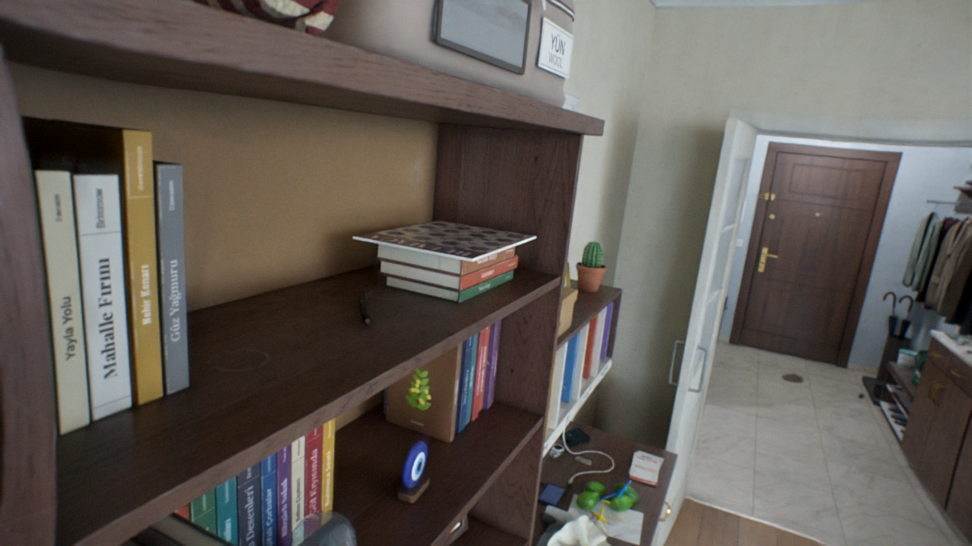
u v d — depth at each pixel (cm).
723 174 220.3
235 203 72.5
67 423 41.2
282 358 58.2
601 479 204.2
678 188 291.9
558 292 107.7
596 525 169.6
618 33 229.3
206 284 70.8
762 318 591.9
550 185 104.9
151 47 26.4
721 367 536.1
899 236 526.0
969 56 235.1
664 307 305.3
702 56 276.6
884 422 447.3
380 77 42.1
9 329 26.3
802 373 539.1
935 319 487.7
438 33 55.3
